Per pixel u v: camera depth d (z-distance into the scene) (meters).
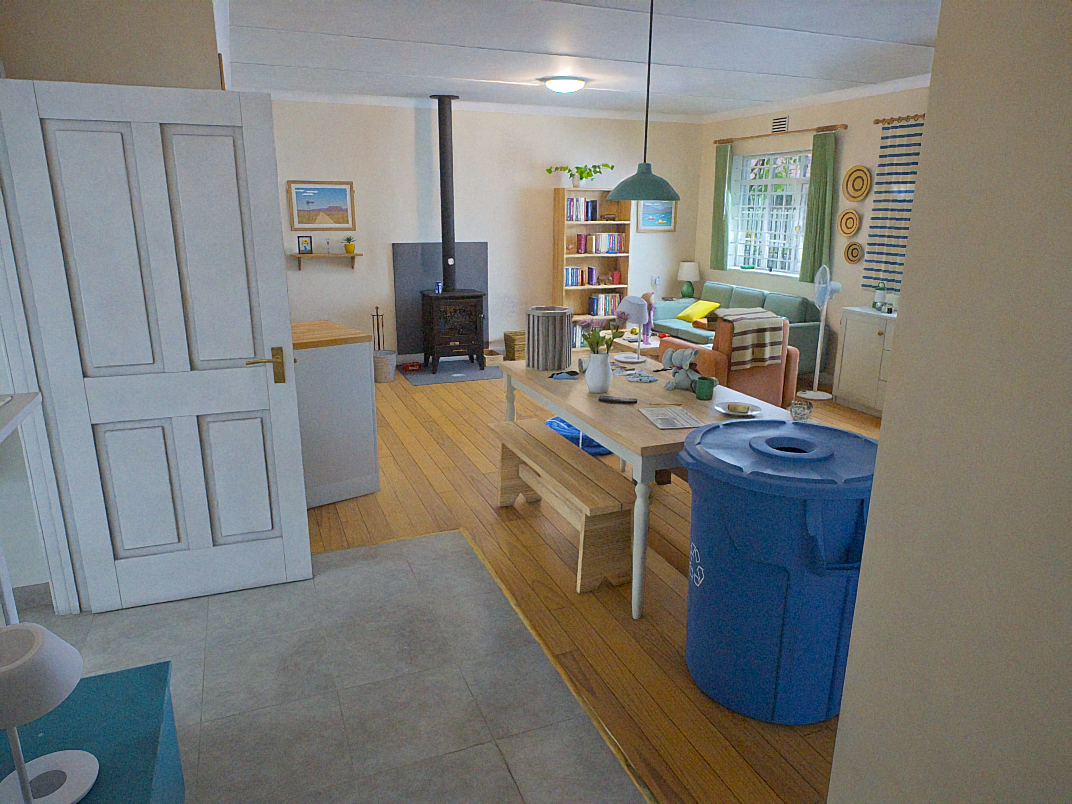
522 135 7.387
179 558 2.985
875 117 5.973
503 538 3.622
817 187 6.495
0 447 2.797
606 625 2.879
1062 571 0.858
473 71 5.443
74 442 2.738
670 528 3.748
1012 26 0.851
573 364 4.043
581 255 7.645
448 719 2.348
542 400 3.642
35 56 2.536
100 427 2.768
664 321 7.692
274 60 5.076
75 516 2.806
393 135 6.914
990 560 0.942
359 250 7.065
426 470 4.538
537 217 7.672
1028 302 0.864
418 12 3.774
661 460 2.772
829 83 5.862
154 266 2.679
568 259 7.899
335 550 3.480
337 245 6.975
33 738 1.616
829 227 6.460
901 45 4.465
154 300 2.720
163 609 2.970
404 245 7.196
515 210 7.561
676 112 7.758
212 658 2.653
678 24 3.986
